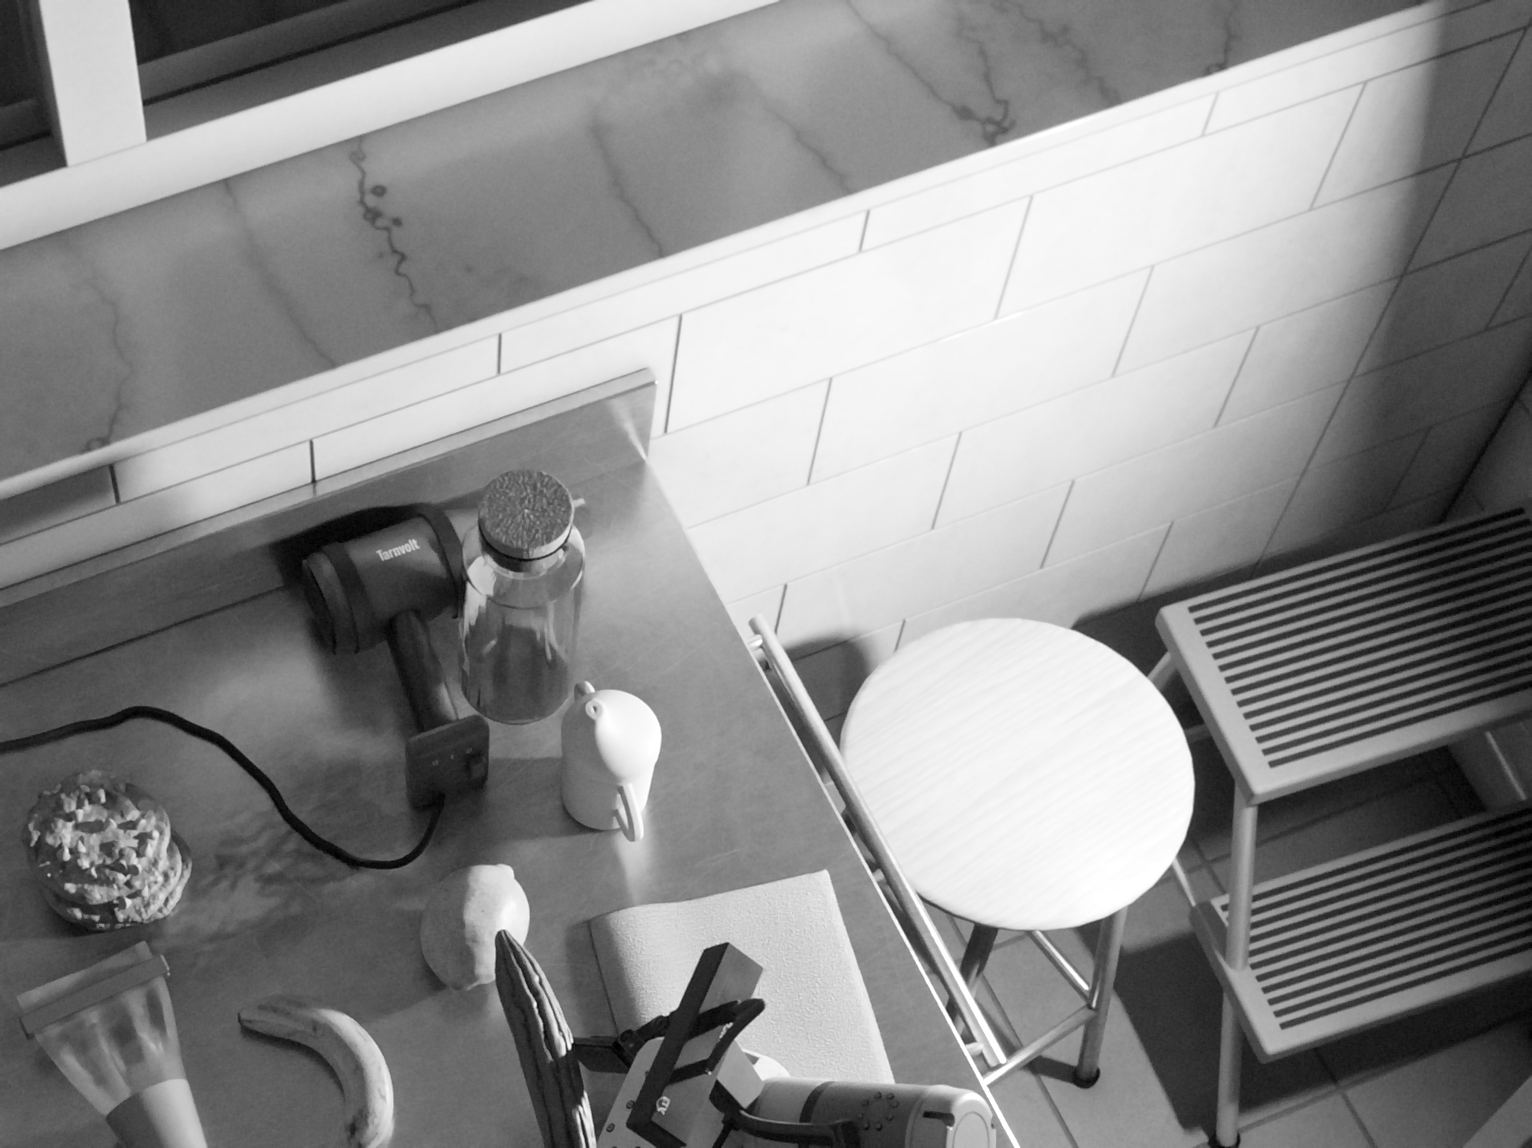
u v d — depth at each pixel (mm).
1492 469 2857
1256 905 2792
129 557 2012
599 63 2047
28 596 1997
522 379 2037
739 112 2033
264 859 2031
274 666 2095
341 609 2031
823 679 2695
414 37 1975
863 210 2028
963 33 2068
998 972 3011
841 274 2087
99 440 1907
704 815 2055
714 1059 1547
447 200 1995
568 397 2076
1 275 1959
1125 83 2053
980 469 2449
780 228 2002
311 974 1996
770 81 2045
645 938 2000
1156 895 3052
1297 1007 2747
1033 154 2053
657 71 2046
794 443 2278
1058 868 2362
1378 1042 2990
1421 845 2822
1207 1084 2966
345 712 2081
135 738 2068
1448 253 2452
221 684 2088
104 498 1955
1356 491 2820
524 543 1880
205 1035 1975
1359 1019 2746
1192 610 2653
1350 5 2088
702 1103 1548
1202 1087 2964
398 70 1971
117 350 1936
